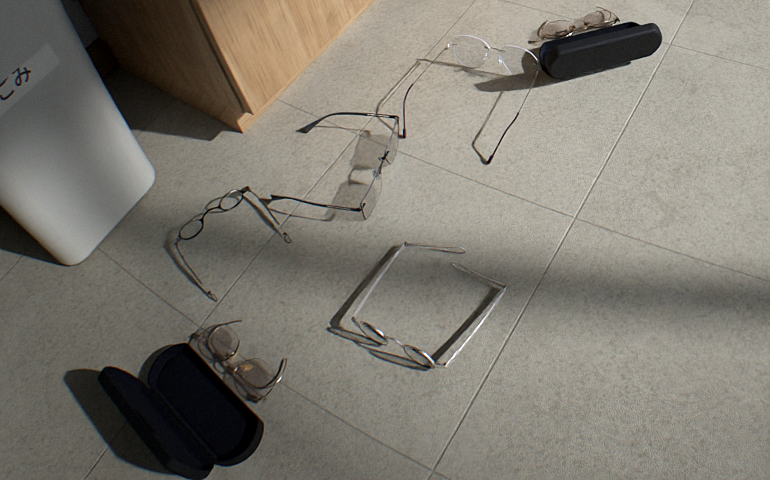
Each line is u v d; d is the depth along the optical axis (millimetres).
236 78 717
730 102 866
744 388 583
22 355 540
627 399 577
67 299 603
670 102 866
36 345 553
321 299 643
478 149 806
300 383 570
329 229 710
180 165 766
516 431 551
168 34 724
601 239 713
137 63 851
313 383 571
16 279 610
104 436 494
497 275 676
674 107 860
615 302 655
